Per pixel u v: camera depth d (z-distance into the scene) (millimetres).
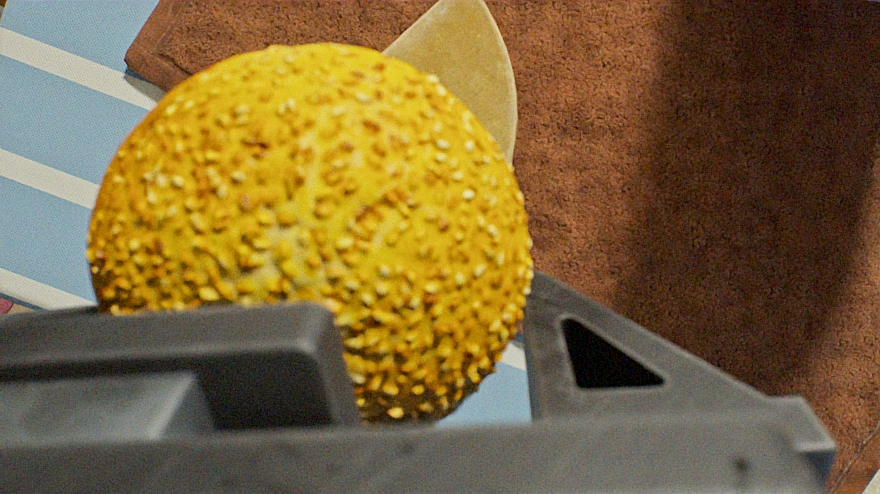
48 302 231
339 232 73
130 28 226
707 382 75
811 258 226
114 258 80
